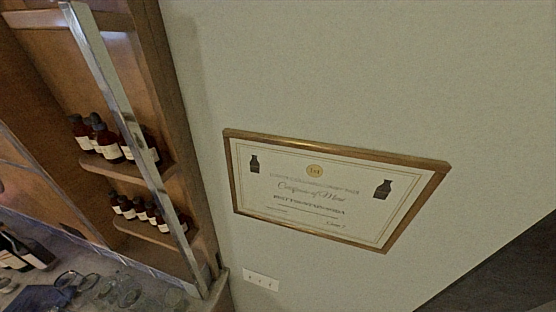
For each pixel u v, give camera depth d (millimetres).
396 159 305
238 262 760
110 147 387
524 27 202
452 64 236
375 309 627
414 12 221
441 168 290
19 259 761
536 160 264
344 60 269
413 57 244
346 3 236
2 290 709
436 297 486
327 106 312
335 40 260
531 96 230
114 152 395
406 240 419
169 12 308
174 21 313
